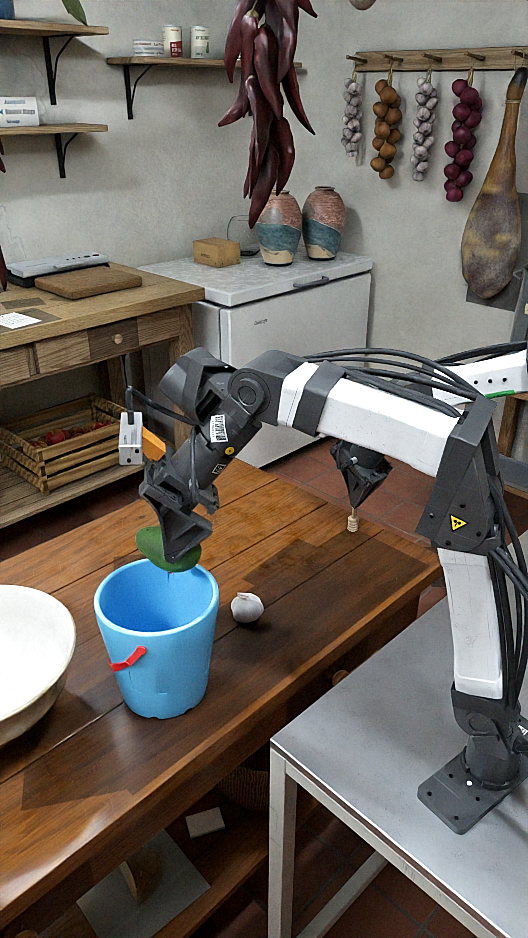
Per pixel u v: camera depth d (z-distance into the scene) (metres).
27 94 2.501
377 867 1.338
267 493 1.445
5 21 2.123
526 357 1.008
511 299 2.822
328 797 0.859
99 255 2.700
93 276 2.525
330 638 1.065
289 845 1.006
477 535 0.680
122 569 0.943
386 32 2.809
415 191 2.958
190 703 0.930
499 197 2.576
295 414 0.734
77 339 2.261
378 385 0.721
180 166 3.068
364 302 3.227
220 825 1.386
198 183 3.168
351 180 3.164
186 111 2.994
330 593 1.160
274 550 1.266
